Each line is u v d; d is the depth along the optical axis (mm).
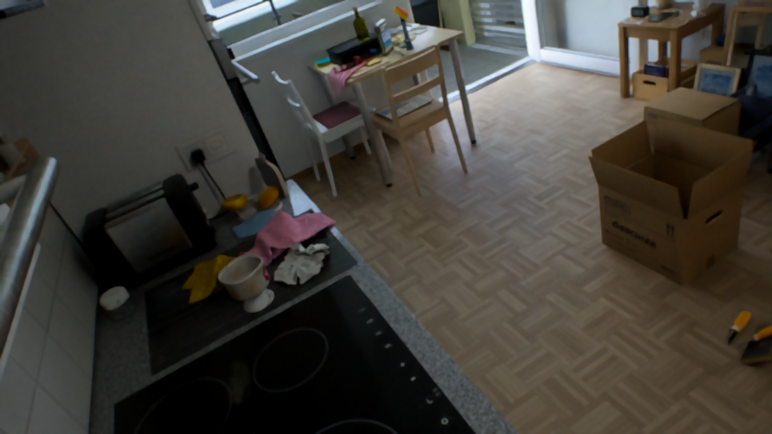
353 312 993
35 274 1047
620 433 1565
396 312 966
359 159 3761
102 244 1233
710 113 2173
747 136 2432
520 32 4893
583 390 1719
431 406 767
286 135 3581
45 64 1214
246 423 840
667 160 2145
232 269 1096
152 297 1250
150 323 1160
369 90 3733
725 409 1537
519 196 2780
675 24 2862
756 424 1477
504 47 4971
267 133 3515
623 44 3189
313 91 3547
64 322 1062
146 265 1301
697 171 2037
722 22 2970
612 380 1720
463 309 2190
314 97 3567
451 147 3501
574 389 1731
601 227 2239
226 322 1084
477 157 3279
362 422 778
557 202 2637
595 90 3608
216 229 1462
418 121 2921
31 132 1254
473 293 2255
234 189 1541
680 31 2840
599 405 1659
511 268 2320
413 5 5384
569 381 1762
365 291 1043
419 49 2982
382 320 952
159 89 1345
